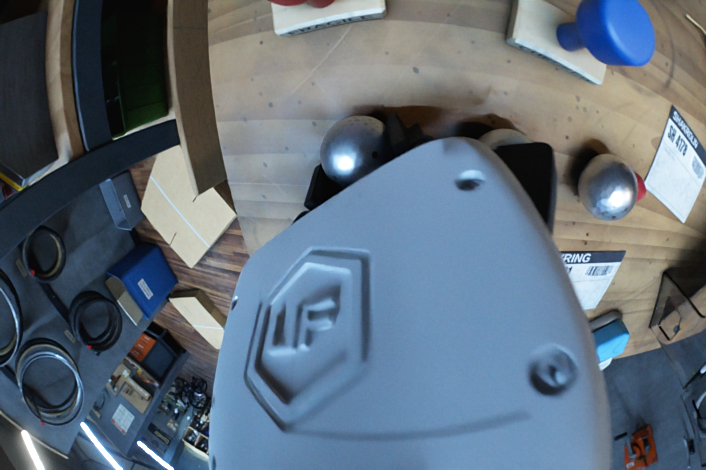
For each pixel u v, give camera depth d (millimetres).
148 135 223
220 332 2135
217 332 2158
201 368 3731
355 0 89
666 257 134
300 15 95
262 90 137
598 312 187
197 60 251
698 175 83
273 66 128
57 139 117
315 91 134
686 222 109
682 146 82
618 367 915
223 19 110
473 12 94
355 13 93
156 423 6299
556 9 68
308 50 120
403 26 106
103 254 1363
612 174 93
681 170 91
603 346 165
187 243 1469
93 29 87
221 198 1196
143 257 1586
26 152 78
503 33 96
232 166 172
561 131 117
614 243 145
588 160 121
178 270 1881
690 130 72
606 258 152
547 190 53
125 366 2642
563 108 110
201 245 1442
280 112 144
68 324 890
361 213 57
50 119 103
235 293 81
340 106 137
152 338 2799
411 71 120
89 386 934
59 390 583
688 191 95
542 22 75
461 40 105
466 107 125
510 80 110
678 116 73
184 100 256
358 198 62
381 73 123
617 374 900
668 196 107
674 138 83
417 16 101
